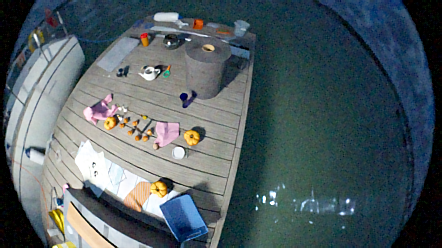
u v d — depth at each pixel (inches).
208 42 31.80
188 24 63.41
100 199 21.77
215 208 28.19
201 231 22.57
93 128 30.16
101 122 31.74
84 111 28.74
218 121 39.22
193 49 29.56
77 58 42.34
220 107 41.52
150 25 59.62
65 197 12.16
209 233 24.67
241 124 40.05
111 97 35.44
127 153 30.04
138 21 57.24
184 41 54.64
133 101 37.15
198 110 39.73
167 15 58.22
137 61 45.02
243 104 43.56
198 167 32.39
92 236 10.42
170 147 33.38
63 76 33.90
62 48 26.67
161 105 38.34
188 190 29.27
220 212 27.85
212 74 31.72
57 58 25.29
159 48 50.16
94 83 37.07
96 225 12.93
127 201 24.07
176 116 37.62
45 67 19.51
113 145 29.90
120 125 31.65
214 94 41.15
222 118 39.89
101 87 36.97
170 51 50.02
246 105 43.55
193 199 28.43
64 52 29.28
